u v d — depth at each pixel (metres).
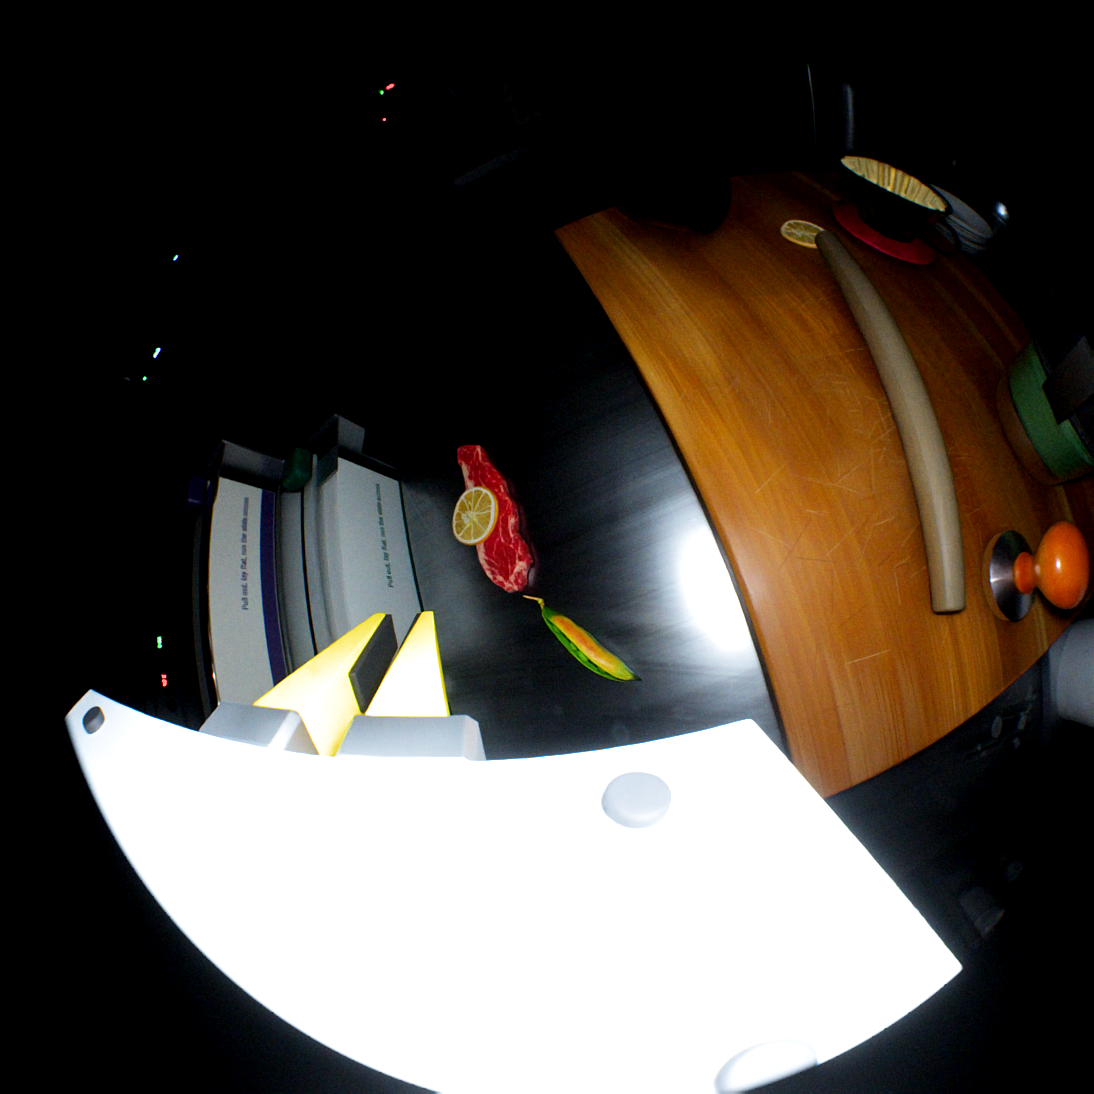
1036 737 0.115
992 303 0.124
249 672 0.193
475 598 0.296
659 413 0.244
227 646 0.181
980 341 0.138
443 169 1.467
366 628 0.084
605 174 0.687
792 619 0.183
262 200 0.824
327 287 2.029
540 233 0.759
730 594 0.235
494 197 0.688
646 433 0.266
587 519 0.273
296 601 0.241
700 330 0.218
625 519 0.264
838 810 0.185
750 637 0.227
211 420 1.214
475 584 0.297
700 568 0.243
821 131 0.162
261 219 0.990
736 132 0.288
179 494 1.126
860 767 0.155
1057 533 0.072
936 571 0.140
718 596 0.237
